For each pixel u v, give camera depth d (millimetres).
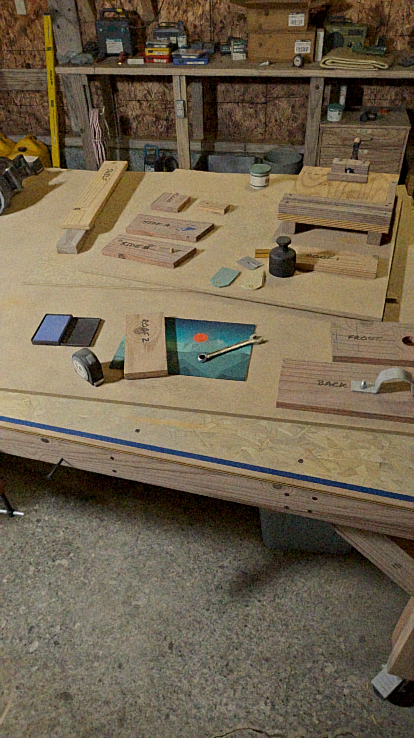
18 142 4307
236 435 1042
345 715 1499
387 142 3512
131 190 1902
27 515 2026
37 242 1647
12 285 1462
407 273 1449
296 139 4193
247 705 1525
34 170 2076
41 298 1409
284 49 3418
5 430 1114
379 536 1074
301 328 1277
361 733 1466
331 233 1582
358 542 1107
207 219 1676
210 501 2050
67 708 1533
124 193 1884
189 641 1662
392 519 964
